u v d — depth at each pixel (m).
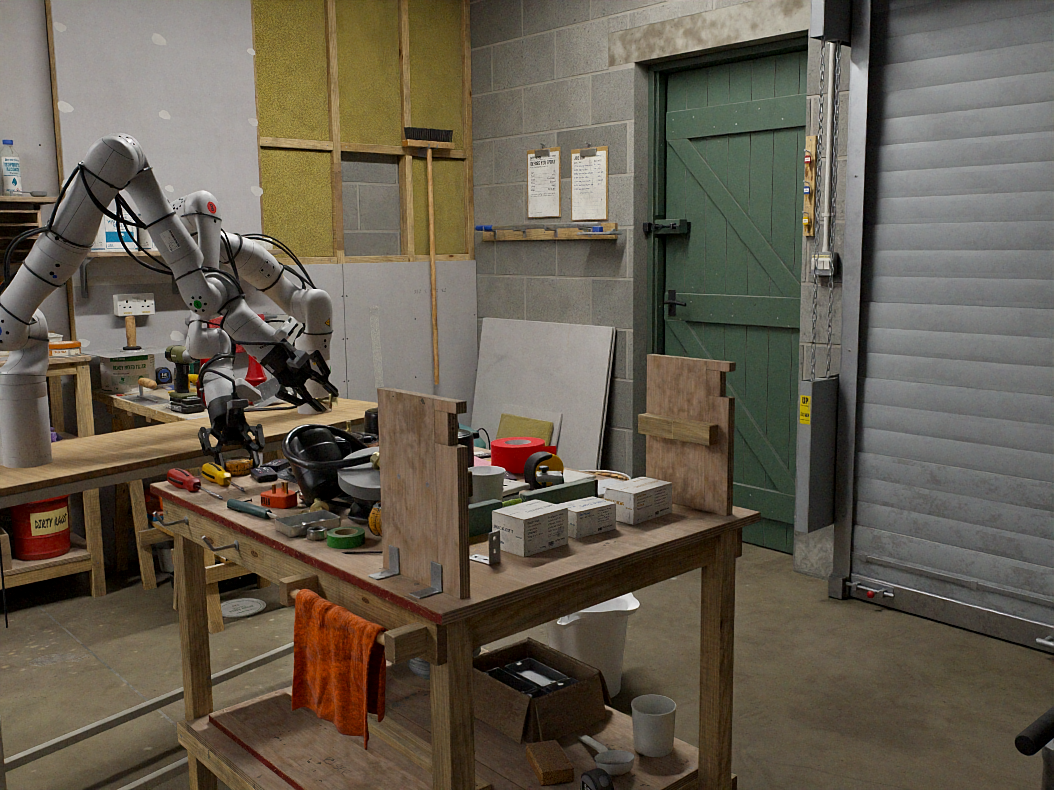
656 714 1.974
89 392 3.579
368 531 1.690
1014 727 2.620
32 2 3.678
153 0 3.892
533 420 4.649
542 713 1.951
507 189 4.874
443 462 1.358
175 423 2.518
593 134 4.408
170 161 4.000
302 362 2.021
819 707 2.744
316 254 4.526
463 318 5.088
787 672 2.968
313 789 1.775
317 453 1.805
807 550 3.802
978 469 3.212
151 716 2.734
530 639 2.235
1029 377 3.070
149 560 3.758
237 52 4.142
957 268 3.211
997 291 3.124
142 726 2.677
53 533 3.583
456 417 1.350
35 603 3.612
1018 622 3.131
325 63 4.459
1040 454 3.063
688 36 3.968
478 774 1.853
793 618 3.391
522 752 1.931
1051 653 3.069
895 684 2.880
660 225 4.229
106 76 3.803
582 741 1.961
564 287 4.647
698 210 4.236
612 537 1.640
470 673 1.394
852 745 2.536
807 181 3.601
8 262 1.976
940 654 3.085
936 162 3.235
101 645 3.226
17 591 3.742
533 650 2.226
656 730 1.895
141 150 1.943
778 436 4.053
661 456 1.858
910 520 3.394
